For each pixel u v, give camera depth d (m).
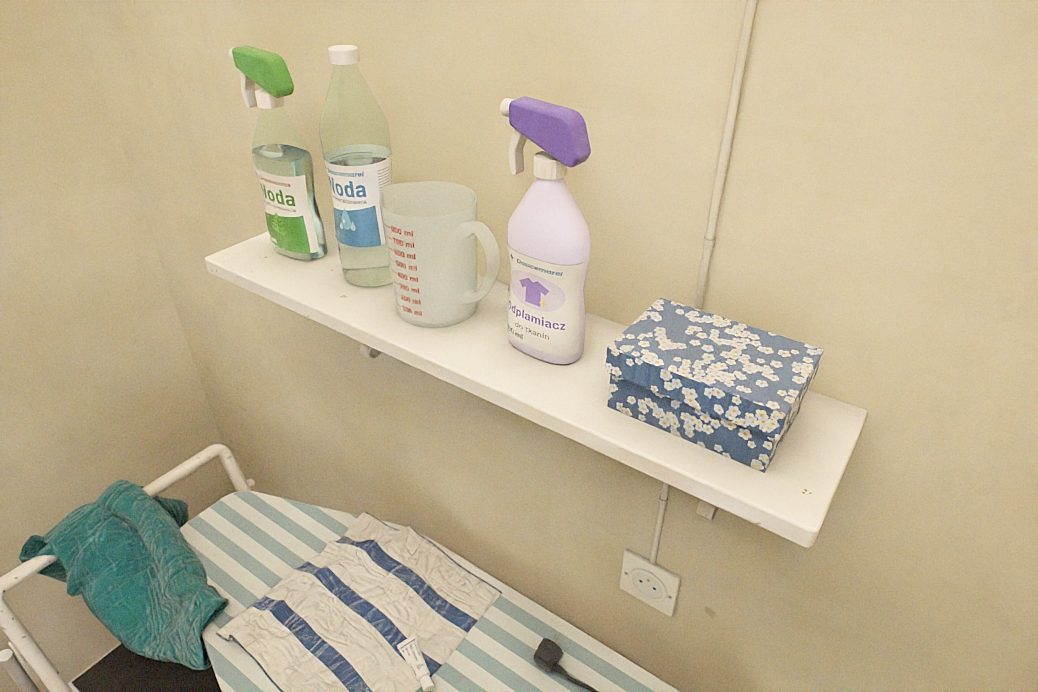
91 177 1.240
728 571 0.847
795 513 0.530
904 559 0.690
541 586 1.122
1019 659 0.667
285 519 1.195
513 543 1.111
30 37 1.097
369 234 0.786
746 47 0.545
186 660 1.032
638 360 0.584
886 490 0.665
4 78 1.086
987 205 0.505
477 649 0.990
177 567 1.081
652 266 0.703
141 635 1.108
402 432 1.153
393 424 1.158
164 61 1.051
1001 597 0.647
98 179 1.251
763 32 0.539
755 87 0.562
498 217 0.796
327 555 1.128
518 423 0.956
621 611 1.022
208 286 1.325
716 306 0.680
